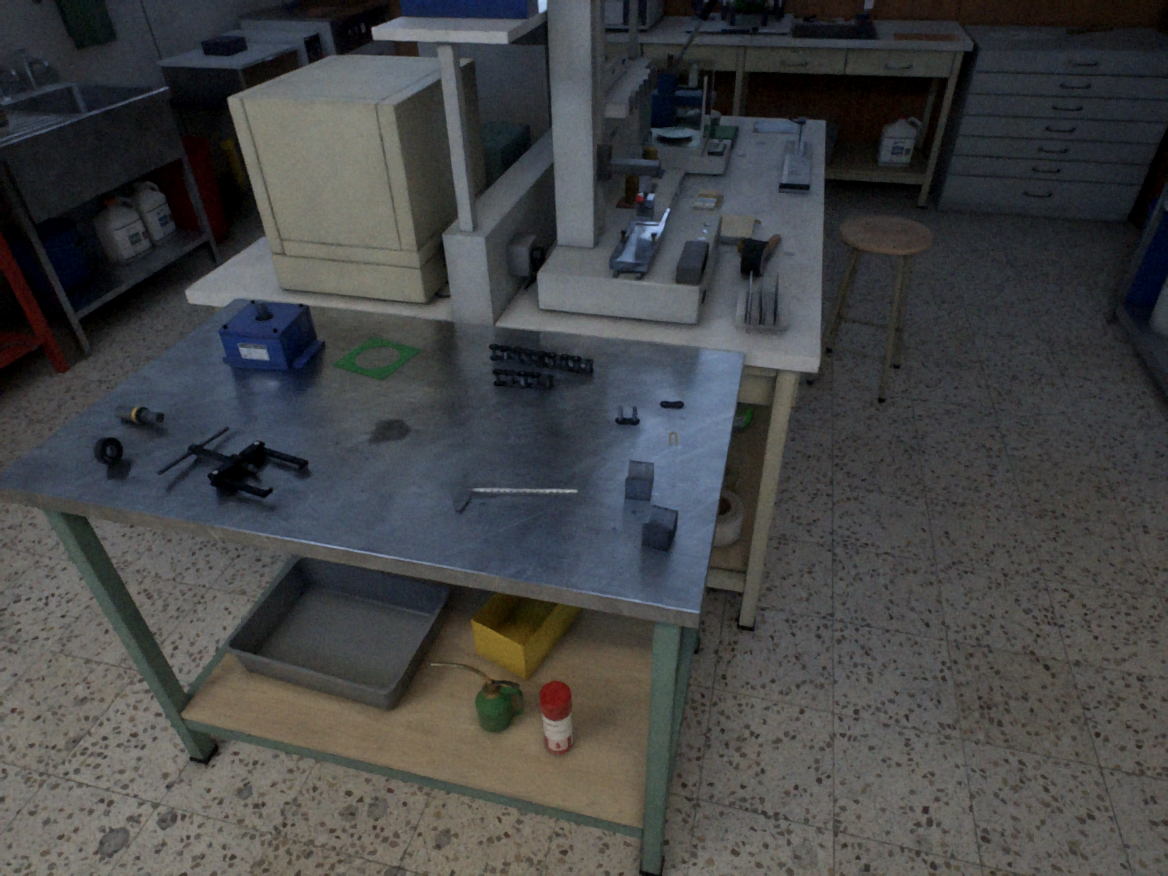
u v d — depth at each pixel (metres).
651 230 1.775
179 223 4.234
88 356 3.393
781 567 2.314
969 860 1.634
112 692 2.009
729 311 1.722
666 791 1.409
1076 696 1.944
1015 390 3.046
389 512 1.210
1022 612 2.160
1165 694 1.945
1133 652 2.047
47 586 2.311
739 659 2.052
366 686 1.656
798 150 2.608
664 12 4.925
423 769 1.608
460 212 1.580
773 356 1.576
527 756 1.627
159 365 1.582
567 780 1.583
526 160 1.977
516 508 1.211
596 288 1.662
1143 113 4.023
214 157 4.795
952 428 2.854
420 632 1.891
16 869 1.659
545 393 1.472
